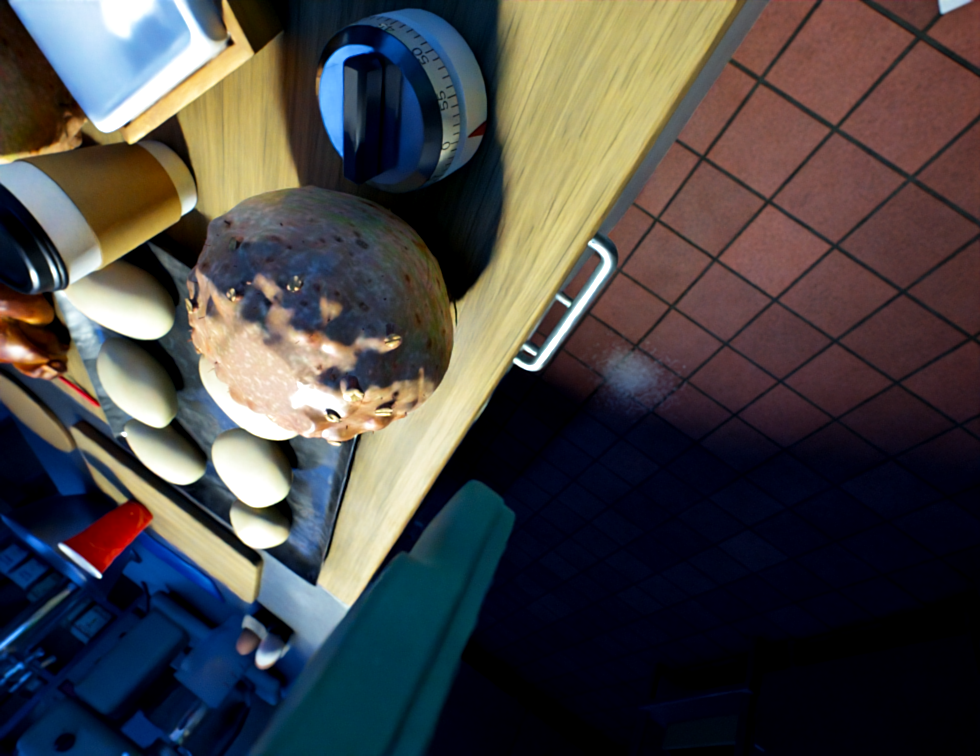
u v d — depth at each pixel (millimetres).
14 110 275
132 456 790
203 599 1269
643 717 2084
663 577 1861
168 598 1417
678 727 2002
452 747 2754
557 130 204
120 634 2643
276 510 579
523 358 468
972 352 986
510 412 1716
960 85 783
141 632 1406
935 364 1028
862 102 847
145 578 1532
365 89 179
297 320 200
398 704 56
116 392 498
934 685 1200
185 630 1444
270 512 569
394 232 223
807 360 1144
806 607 1609
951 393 1046
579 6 176
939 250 916
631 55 178
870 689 1330
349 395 214
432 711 58
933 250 920
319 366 211
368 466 448
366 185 266
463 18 196
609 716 2836
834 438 1225
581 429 1607
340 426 235
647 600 1995
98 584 1041
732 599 1753
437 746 2733
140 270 401
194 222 355
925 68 790
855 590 1475
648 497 1648
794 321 1107
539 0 181
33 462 3457
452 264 270
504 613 2679
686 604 1892
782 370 1185
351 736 51
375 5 209
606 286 1269
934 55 777
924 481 1184
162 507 817
